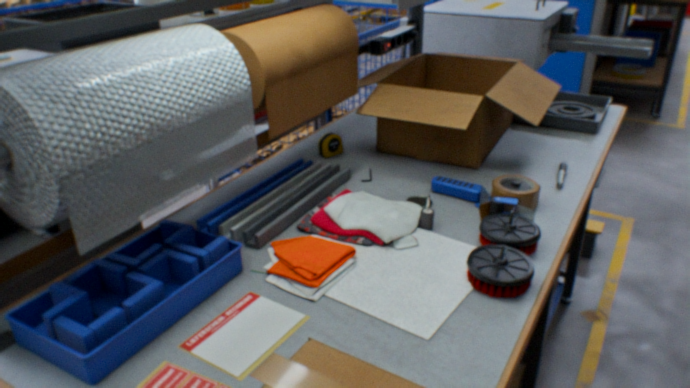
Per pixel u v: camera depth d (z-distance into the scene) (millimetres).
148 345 942
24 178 774
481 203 1354
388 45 1939
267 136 1727
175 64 903
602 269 2599
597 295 2426
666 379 1992
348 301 1036
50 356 894
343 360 760
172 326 984
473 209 1350
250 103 1038
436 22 2423
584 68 3775
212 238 1144
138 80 841
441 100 1470
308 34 1227
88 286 1011
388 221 1224
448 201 1389
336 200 1296
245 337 954
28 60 1040
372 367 748
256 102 1132
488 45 2350
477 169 1548
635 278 2532
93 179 786
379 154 1660
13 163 773
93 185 781
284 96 1171
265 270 1133
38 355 917
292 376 735
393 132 1621
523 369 1812
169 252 1051
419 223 1268
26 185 779
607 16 5324
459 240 1225
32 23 1142
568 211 1335
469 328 969
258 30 1135
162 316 957
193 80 918
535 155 1637
